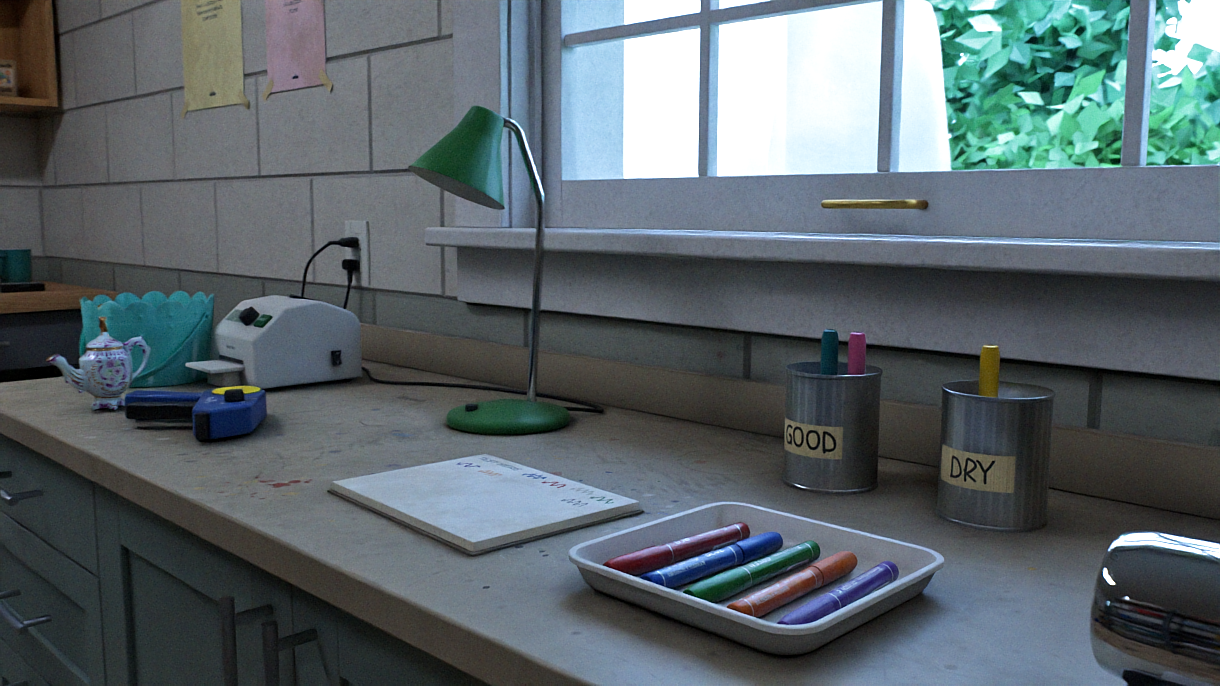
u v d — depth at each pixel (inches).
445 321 65.68
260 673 35.42
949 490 33.91
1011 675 22.68
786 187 49.09
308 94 75.04
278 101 78.18
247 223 83.33
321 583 30.10
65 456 45.26
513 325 61.01
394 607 27.44
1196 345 34.89
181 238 92.43
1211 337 34.55
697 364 51.33
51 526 50.33
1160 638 15.73
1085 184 39.49
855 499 36.62
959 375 41.68
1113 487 36.44
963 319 40.69
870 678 22.54
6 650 58.21
